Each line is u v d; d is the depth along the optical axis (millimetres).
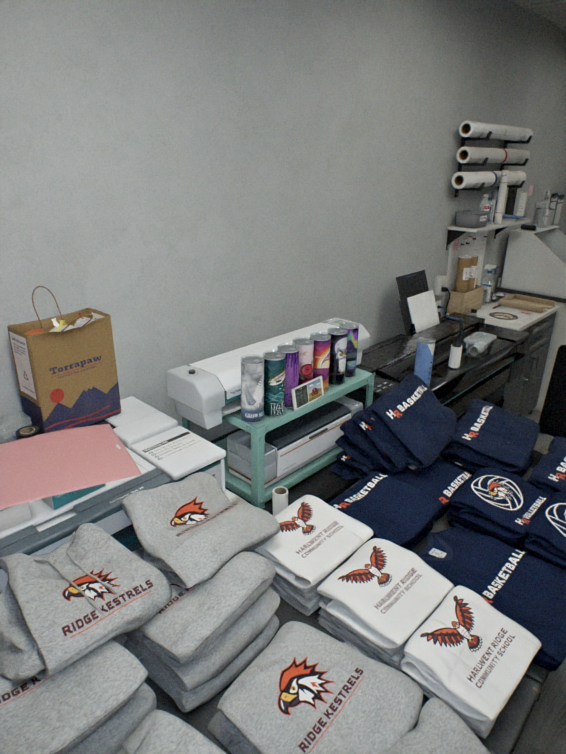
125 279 1793
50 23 1414
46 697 919
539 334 3610
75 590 1060
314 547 1385
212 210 1976
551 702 1907
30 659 933
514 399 3595
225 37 1813
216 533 1235
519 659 1125
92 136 1581
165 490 1354
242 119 1961
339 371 1964
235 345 2254
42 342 1475
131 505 1280
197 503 1381
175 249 1905
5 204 1459
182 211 1882
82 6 1459
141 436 1608
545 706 1893
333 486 1931
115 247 1734
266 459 1773
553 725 1827
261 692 1015
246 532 1271
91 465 1350
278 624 1275
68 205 1586
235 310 2199
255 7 1867
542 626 1259
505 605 1327
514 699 1138
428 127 2860
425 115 2809
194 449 1559
